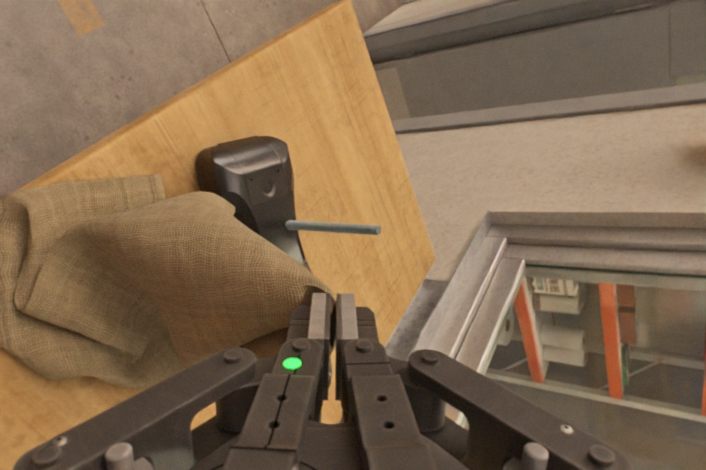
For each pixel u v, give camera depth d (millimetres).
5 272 213
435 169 828
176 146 282
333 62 397
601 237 579
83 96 1177
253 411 103
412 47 1934
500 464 112
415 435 97
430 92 1957
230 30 1531
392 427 101
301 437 97
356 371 127
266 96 338
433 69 1891
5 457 216
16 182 1067
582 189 637
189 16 1409
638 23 1462
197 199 238
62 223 227
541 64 1676
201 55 1448
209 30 1467
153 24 1318
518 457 108
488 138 855
